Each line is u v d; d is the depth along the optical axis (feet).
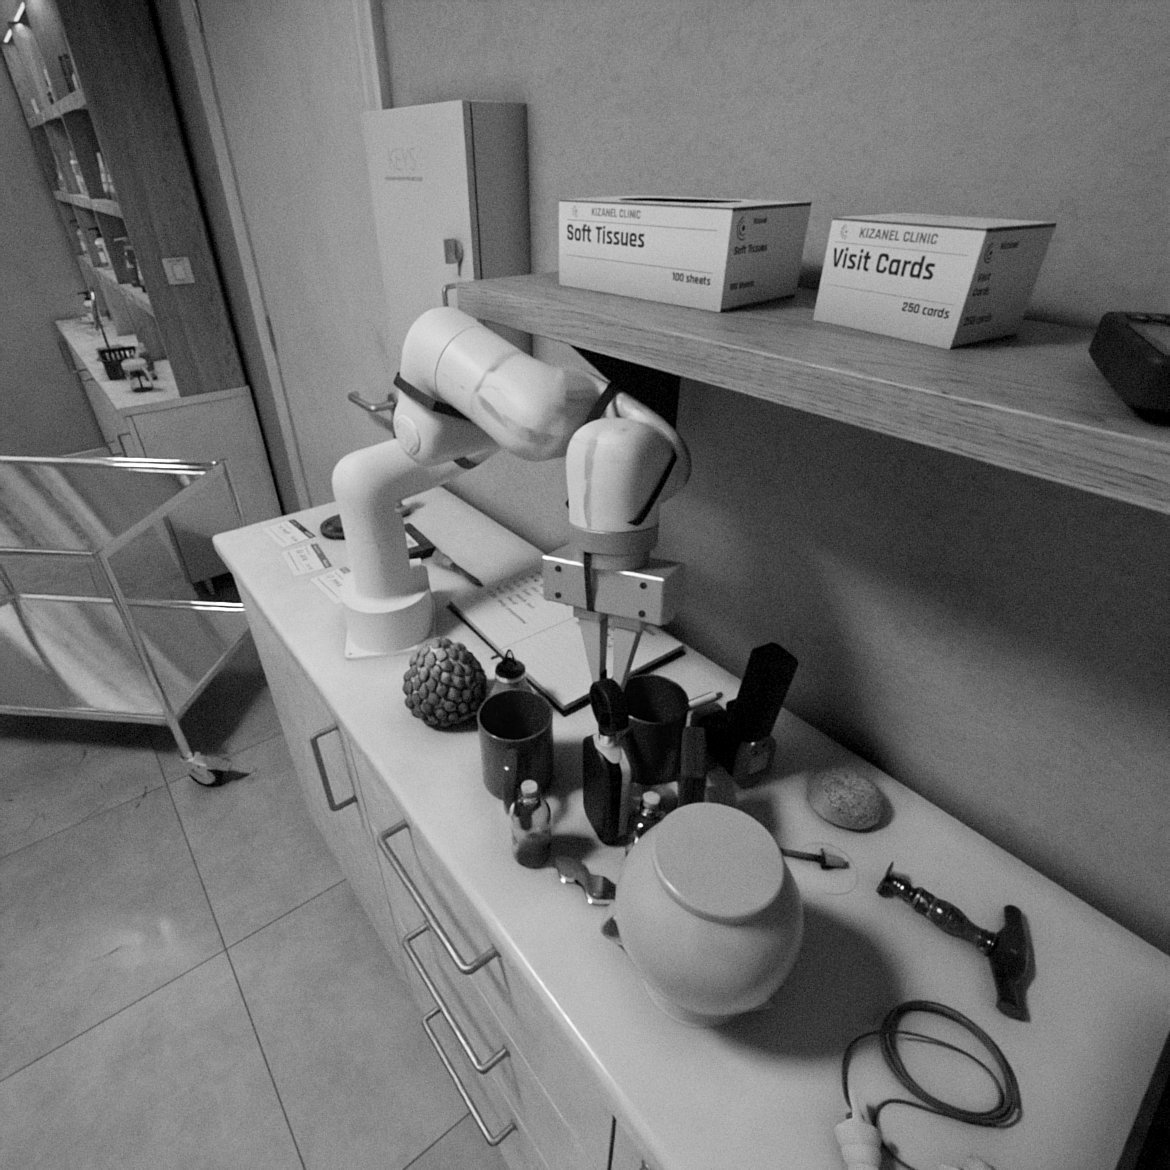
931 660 2.242
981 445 1.127
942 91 1.685
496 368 1.893
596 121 2.586
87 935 5.001
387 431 5.249
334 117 4.199
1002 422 1.090
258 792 6.129
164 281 7.132
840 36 1.823
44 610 7.250
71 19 5.900
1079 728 1.943
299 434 7.210
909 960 1.911
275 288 6.203
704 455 2.732
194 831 5.775
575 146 2.715
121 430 8.558
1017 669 2.027
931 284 1.398
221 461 6.282
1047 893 2.082
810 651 2.641
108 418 9.779
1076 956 1.917
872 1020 1.778
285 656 3.722
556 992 1.844
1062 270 1.617
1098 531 1.741
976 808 2.297
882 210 1.889
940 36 1.650
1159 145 1.418
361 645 3.111
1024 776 2.123
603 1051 1.721
